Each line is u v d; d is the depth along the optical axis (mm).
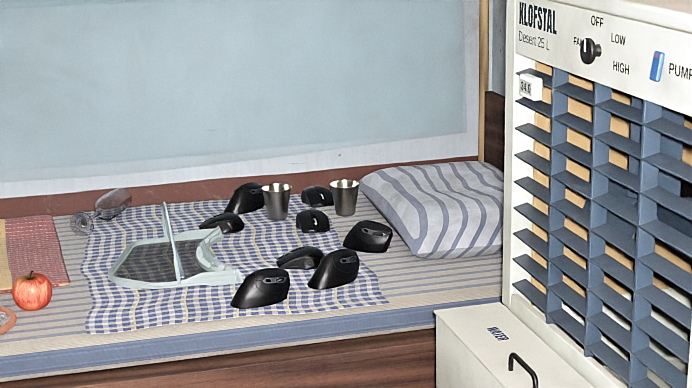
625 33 1291
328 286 2202
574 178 1496
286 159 2932
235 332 2071
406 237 2358
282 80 2873
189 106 2830
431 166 2706
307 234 2543
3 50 2680
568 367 1508
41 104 2736
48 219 2615
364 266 2327
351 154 2974
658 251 1763
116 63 2756
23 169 2766
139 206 2793
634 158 1453
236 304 2115
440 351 1711
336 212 2677
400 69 2946
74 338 2011
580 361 1490
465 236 2313
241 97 2858
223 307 2125
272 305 2128
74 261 2404
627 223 1495
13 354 1978
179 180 2874
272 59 2852
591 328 1469
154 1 2740
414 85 2967
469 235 2315
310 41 2865
